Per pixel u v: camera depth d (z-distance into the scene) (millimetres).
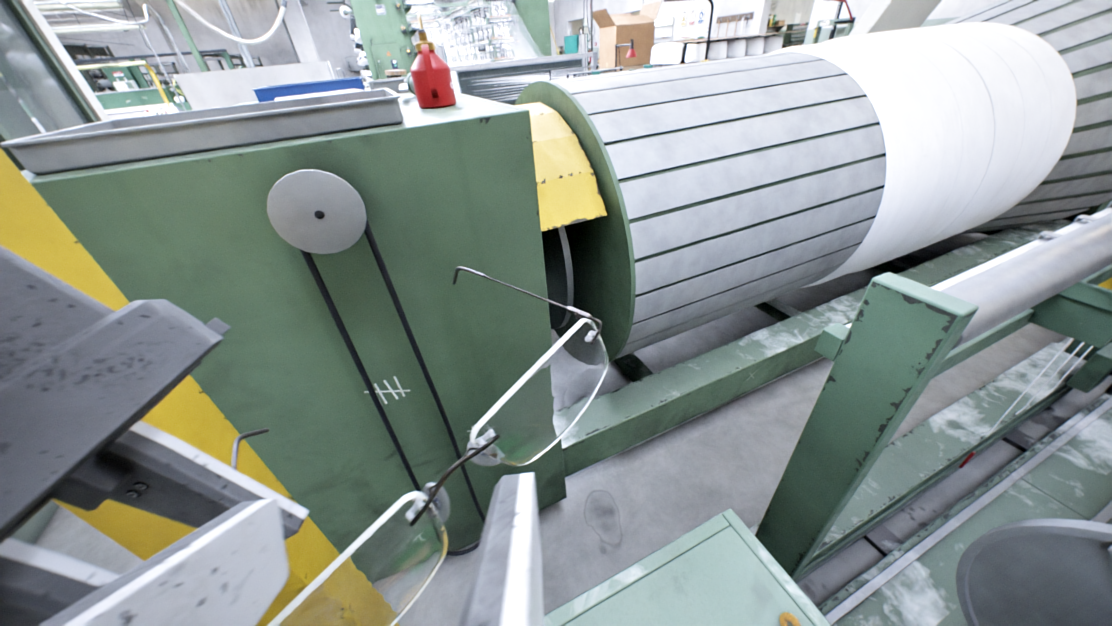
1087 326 759
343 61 13046
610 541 1270
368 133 560
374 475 893
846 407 661
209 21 11358
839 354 645
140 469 110
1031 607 607
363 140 561
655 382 1441
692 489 1393
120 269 520
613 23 5022
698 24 9109
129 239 508
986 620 672
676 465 1476
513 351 881
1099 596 533
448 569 1239
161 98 5388
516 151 660
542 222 937
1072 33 1613
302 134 561
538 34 6203
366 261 648
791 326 1647
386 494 939
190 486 115
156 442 112
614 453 1384
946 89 1324
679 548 412
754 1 7752
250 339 633
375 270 661
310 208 506
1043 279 595
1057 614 580
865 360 608
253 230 560
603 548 1254
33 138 494
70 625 51
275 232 573
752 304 1428
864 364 612
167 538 383
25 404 89
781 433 1555
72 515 1505
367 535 98
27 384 91
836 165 1188
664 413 1390
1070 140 1614
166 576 61
